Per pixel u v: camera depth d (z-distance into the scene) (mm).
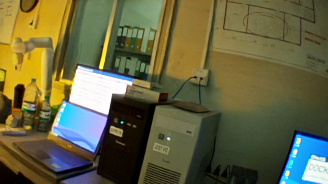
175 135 900
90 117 1289
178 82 1492
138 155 993
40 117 1490
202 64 1409
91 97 1462
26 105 1460
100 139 1218
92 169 1170
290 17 1157
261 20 1252
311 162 722
